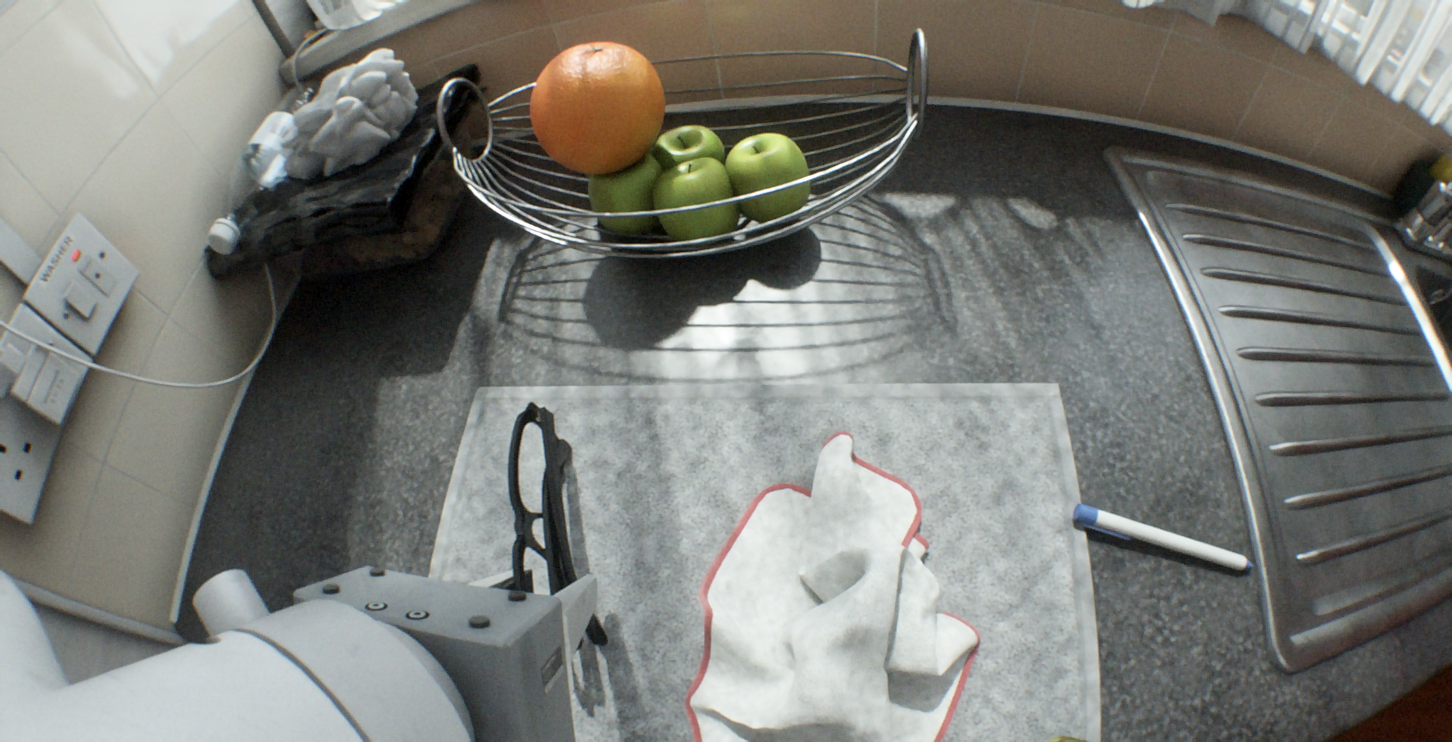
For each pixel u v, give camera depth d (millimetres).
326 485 314
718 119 470
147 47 188
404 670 88
